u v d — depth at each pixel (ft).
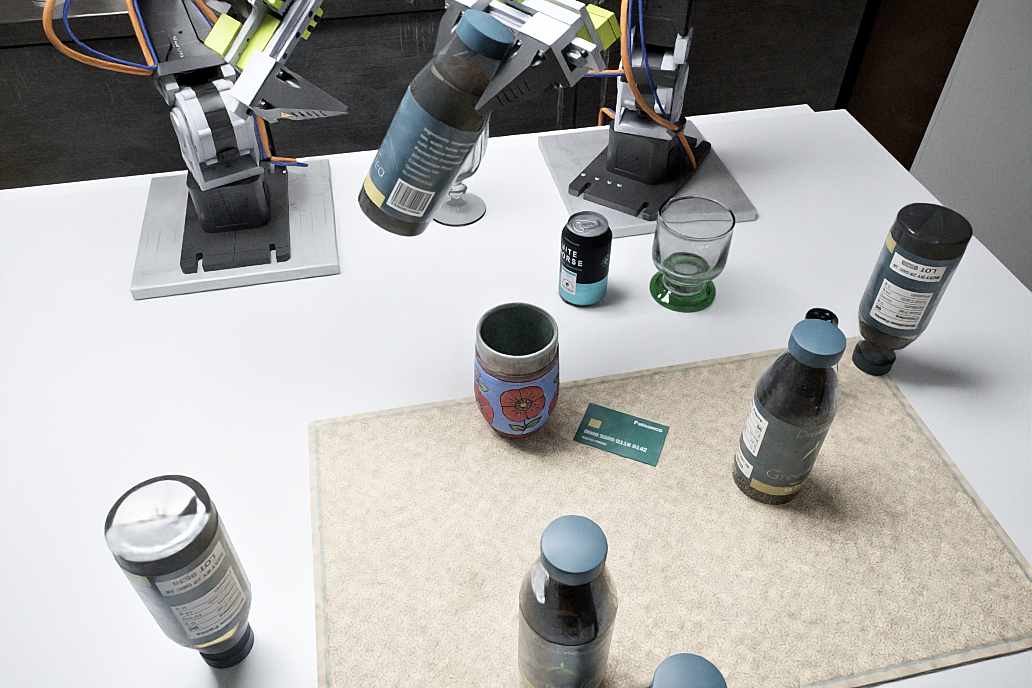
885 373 2.855
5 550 2.353
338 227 3.479
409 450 2.605
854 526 2.413
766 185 3.730
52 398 2.772
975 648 2.147
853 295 3.183
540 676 1.896
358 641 2.150
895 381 2.855
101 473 2.550
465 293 3.176
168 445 2.631
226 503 2.473
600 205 3.509
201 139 2.942
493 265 3.301
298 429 2.682
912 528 2.410
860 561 2.330
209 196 3.175
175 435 2.660
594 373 2.873
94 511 2.449
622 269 3.288
